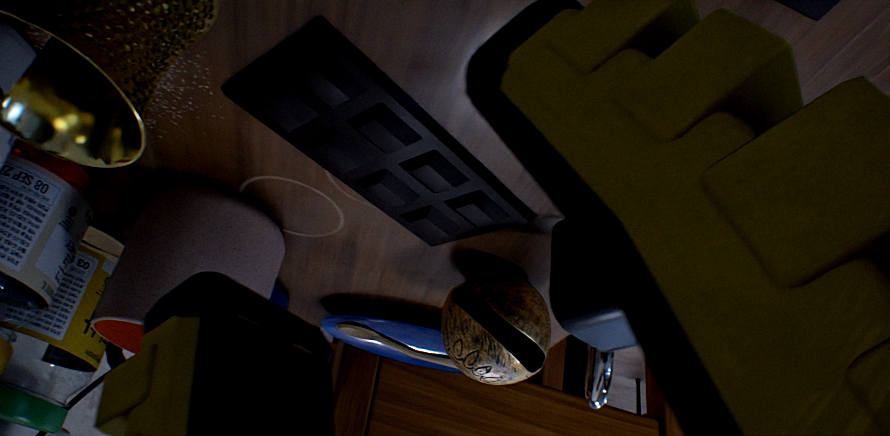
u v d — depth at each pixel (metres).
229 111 0.239
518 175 0.244
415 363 0.449
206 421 0.053
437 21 0.182
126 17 0.152
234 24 0.196
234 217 0.283
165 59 0.173
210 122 0.247
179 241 0.267
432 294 0.362
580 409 0.589
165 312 0.064
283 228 0.320
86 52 0.136
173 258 0.262
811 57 0.167
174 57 0.184
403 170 0.248
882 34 0.155
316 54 0.197
